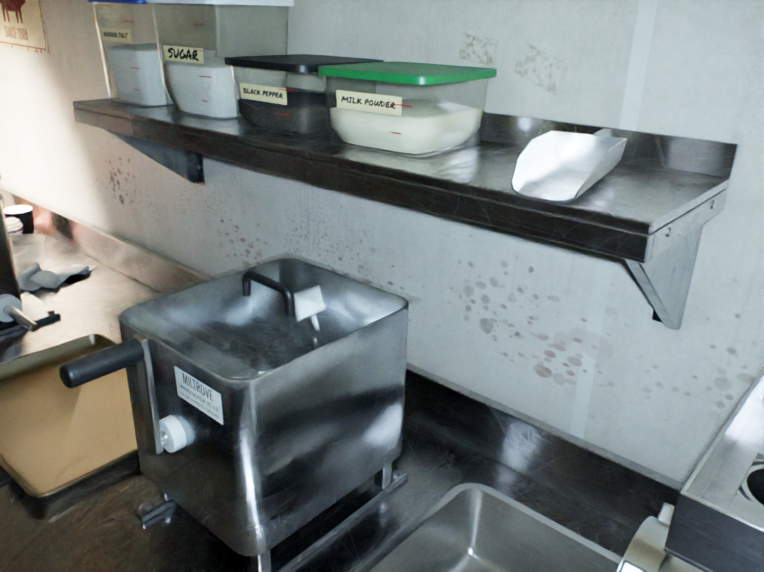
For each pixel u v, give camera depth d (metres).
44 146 1.998
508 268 0.996
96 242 1.881
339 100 0.856
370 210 1.155
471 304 1.063
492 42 0.909
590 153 0.750
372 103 0.824
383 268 1.174
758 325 0.781
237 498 0.761
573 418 0.993
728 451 0.520
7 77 2.039
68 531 0.924
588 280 0.913
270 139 0.925
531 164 0.709
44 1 1.740
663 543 0.568
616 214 0.606
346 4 1.062
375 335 0.848
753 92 0.718
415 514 0.969
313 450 0.815
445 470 1.065
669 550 0.431
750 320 0.786
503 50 0.901
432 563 0.842
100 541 0.908
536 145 0.719
